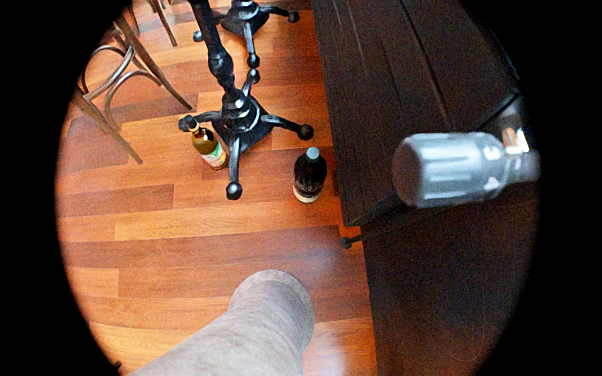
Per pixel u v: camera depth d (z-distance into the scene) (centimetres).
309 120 93.3
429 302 38.9
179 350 17.8
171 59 103.2
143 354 67.0
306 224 81.0
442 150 12.6
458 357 29.7
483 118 16.0
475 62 15.5
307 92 97.4
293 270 76.5
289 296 58.9
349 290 74.8
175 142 89.8
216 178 85.5
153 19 113.5
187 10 114.7
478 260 26.9
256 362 18.6
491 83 14.3
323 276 76.0
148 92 97.4
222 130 82.1
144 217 80.7
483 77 15.0
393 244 54.0
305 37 107.4
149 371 13.0
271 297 50.5
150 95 96.8
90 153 88.3
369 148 42.2
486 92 15.0
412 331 45.2
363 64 41.2
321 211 82.4
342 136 62.2
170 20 112.4
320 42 83.6
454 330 31.4
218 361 16.1
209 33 48.4
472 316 27.6
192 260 76.8
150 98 96.3
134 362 65.8
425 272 40.2
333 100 70.1
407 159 13.8
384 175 36.3
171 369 13.4
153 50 105.4
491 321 23.8
